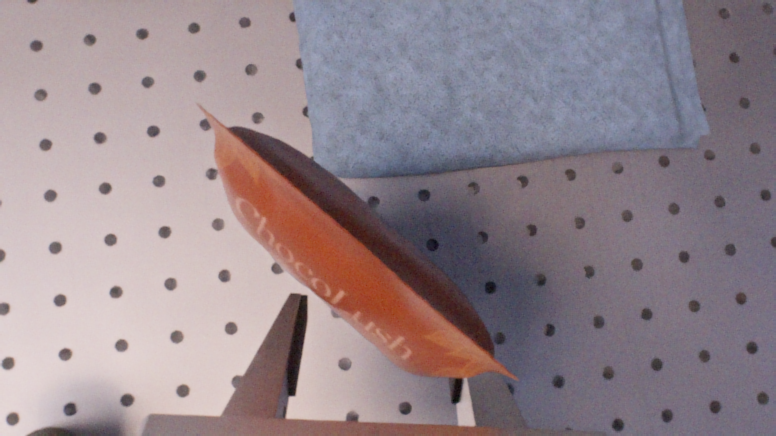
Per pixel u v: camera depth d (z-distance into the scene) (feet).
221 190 1.023
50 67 1.027
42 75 1.024
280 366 0.534
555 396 1.022
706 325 1.057
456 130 1.010
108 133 1.021
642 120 1.037
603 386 1.030
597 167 1.078
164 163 1.021
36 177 1.003
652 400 1.034
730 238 1.080
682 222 1.077
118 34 1.043
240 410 0.485
